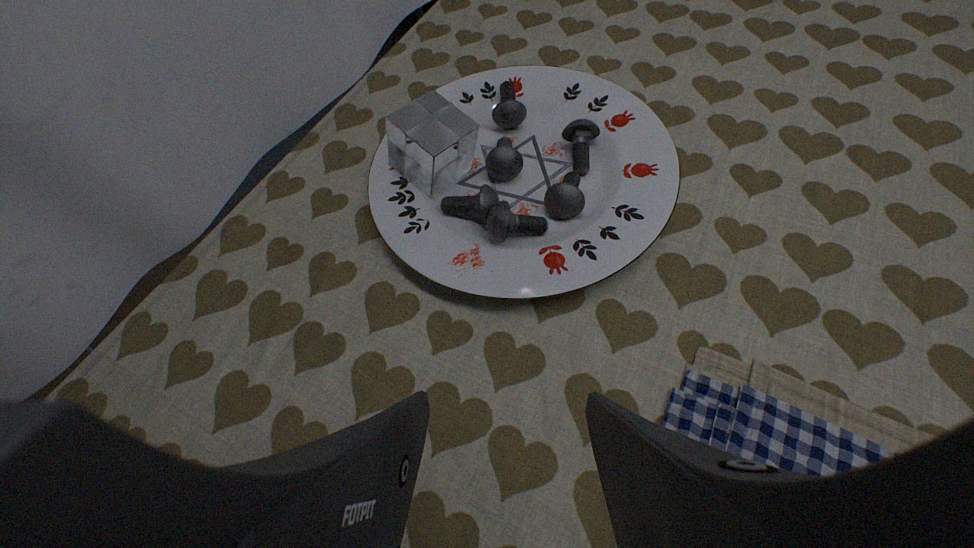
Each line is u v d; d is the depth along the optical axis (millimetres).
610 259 270
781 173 319
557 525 217
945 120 329
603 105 351
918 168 308
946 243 275
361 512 80
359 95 427
